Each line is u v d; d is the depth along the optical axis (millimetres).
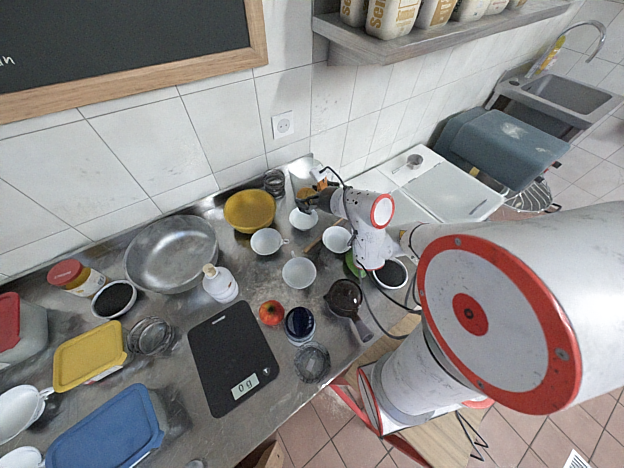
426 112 1314
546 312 113
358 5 522
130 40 441
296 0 567
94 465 412
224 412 503
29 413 490
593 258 125
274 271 717
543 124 1518
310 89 765
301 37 634
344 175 1271
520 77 1642
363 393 489
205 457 474
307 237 794
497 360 146
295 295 676
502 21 646
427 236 444
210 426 502
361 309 659
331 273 720
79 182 567
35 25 369
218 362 556
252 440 492
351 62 647
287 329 502
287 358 582
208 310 643
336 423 1184
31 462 449
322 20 585
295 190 922
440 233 413
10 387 529
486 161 1331
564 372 110
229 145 735
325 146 1009
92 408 513
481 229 163
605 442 1178
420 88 1120
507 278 130
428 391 276
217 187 823
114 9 404
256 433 498
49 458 412
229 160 773
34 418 475
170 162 663
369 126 1094
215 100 618
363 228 512
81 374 497
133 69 469
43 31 377
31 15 361
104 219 667
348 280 622
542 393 122
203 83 574
